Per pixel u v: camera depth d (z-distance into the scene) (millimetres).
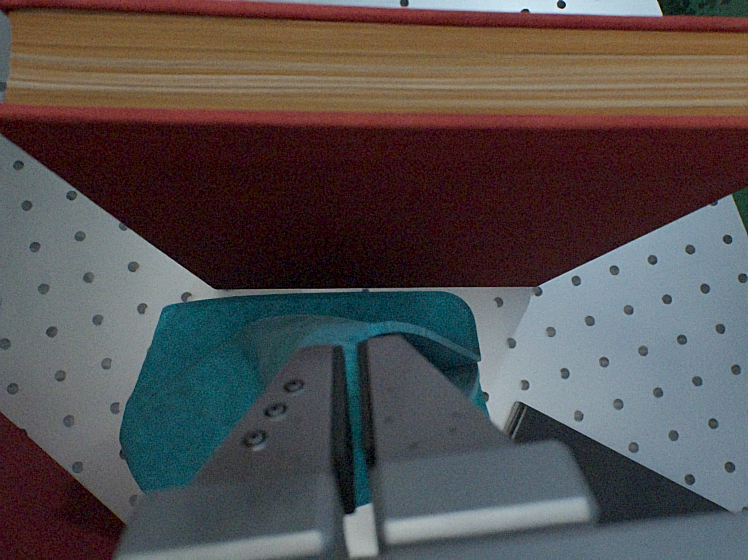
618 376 320
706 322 329
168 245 210
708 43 125
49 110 111
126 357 306
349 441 89
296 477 68
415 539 60
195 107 116
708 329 328
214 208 167
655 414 318
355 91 119
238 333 281
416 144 124
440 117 116
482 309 322
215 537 62
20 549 217
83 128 114
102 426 299
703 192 163
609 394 318
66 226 316
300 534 61
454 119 116
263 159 131
